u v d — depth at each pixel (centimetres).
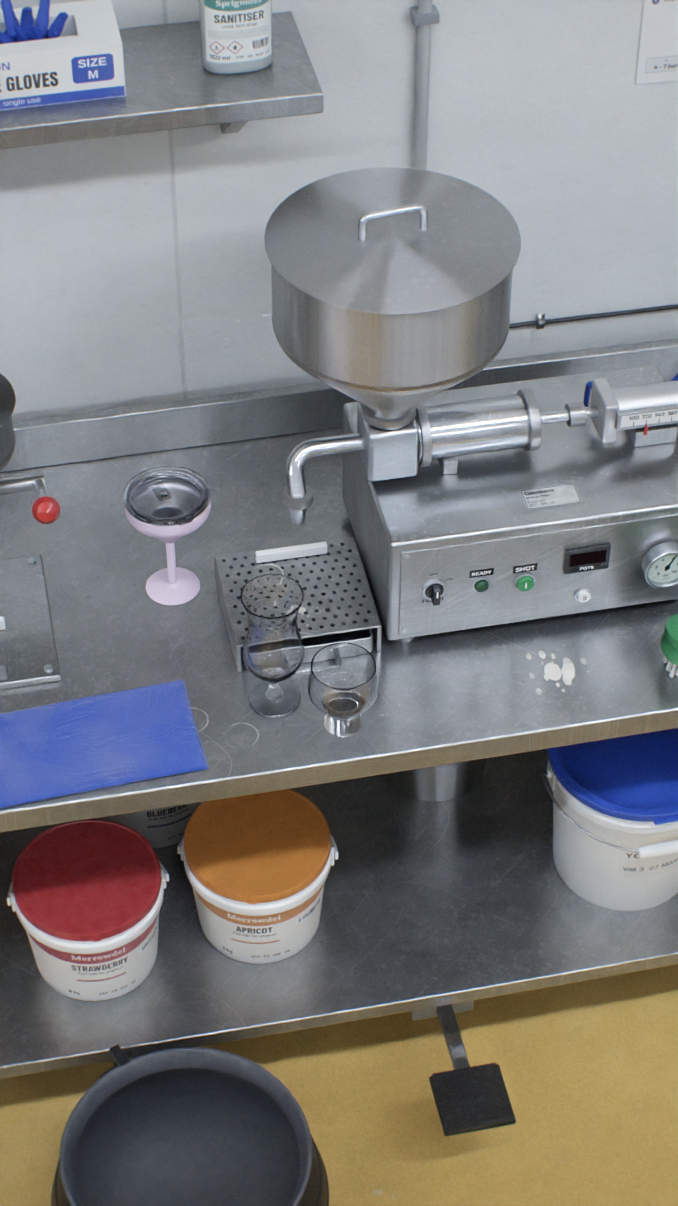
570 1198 328.4
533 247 321.1
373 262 260.5
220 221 306.4
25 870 319.5
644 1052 347.7
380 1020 352.1
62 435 318.4
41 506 270.0
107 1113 317.8
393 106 298.9
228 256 310.9
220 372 325.3
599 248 323.7
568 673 292.0
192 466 322.1
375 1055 347.2
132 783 277.6
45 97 266.8
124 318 314.6
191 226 305.9
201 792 279.1
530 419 286.6
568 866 337.9
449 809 353.2
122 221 302.9
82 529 312.1
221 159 299.2
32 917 313.1
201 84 271.1
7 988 327.0
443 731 284.4
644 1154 334.0
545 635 297.2
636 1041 349.3
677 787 323.4
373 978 329.0
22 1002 325.2
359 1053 347.5
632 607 301.2
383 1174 331.4
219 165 299.8
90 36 265.2
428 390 264.0
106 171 296.6
